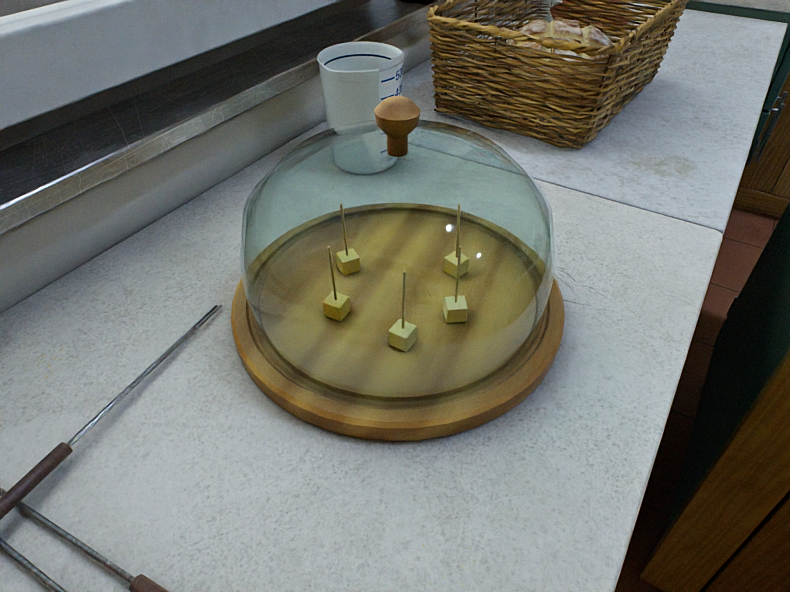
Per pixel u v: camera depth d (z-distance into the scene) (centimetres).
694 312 46.6
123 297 47.9
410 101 35.4
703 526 92.6
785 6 107.5
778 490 80.1
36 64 44.3
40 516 32.6
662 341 44.1
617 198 60.1
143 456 36.3
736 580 95.9
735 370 100.6
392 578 30.6
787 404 71.5
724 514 88.5
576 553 31.6
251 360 39.9
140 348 43.5
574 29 74.6
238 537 32.3
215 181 62.3
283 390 37.8
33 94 44.9
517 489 34.6
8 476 35.2
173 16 53.1
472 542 32.1
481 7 78.7
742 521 87.3
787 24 108.4
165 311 46.6
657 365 42.2
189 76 62.1
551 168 65.0
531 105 66.7
